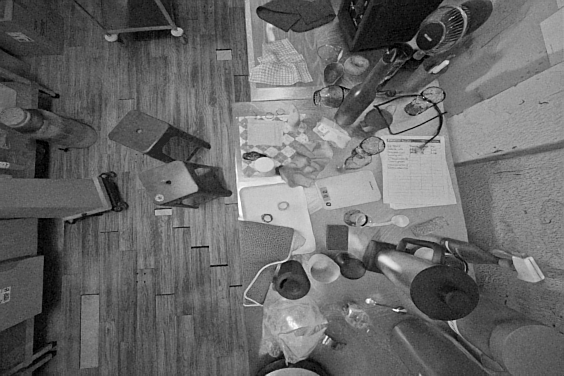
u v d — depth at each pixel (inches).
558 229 20.40
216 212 55.91
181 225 55.32
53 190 41.11
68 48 60.51
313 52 27.64
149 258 54.16
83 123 57.98
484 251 20.44
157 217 55.43
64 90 59.00
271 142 25.68
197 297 53.30
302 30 27.74
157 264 54.02
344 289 24.25
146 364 51.23
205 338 52.21
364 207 25.42
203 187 40.97
